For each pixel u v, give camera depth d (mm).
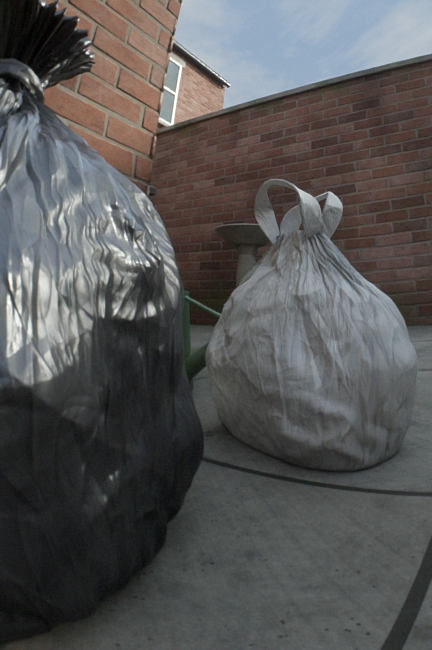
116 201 207
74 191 176
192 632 85
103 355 149
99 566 87
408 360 356
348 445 313
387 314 385
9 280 109
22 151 162
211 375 450
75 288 146
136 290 188
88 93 860
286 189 2786
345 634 95
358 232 2477
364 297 383
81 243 163
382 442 325
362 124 2718
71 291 142
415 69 2699
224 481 285
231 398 414
